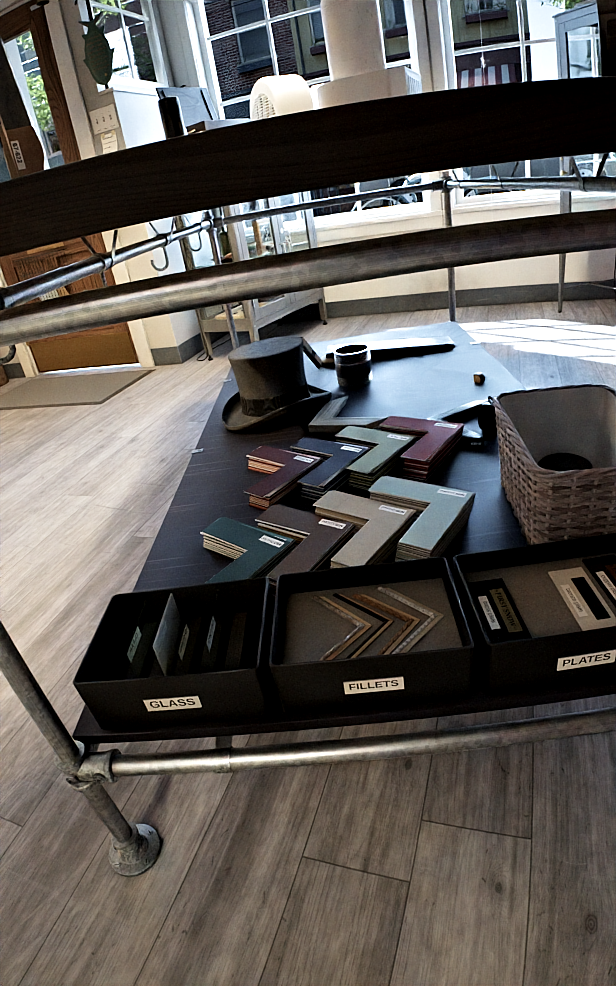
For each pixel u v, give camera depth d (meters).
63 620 1.313
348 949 0.631
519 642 0.586
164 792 0.872
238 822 0.809
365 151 0.293
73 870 0.769
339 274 0.363
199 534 1.063
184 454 2.083
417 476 1.101
